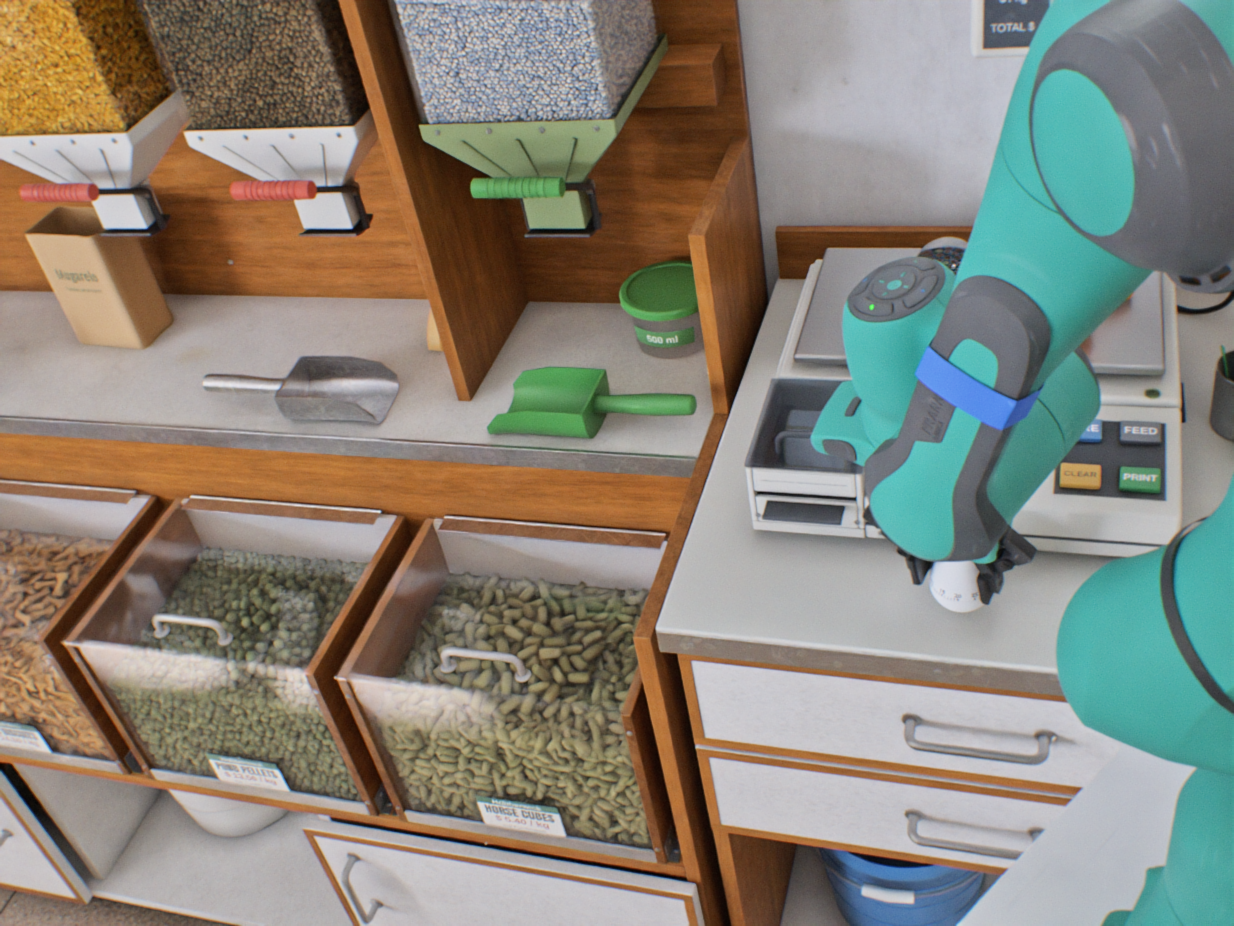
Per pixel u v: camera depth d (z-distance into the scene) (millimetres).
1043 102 514
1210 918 758
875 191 1568
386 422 1627
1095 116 485
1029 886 976
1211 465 1267
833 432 1025
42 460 1829
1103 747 1181
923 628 1170
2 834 1971
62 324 1967
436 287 1524
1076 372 858
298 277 1883
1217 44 465
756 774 1360
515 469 1565
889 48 1450
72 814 2012
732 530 1310
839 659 1178
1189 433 1307
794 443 1283
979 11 1254
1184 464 1274
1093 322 699
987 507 820
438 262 1522
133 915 2161
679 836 1485
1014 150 656
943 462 794
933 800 1303
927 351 748
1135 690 665
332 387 1690
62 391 1816
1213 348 1402
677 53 1463
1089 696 685
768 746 1322
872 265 1422
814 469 1291
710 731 1334
